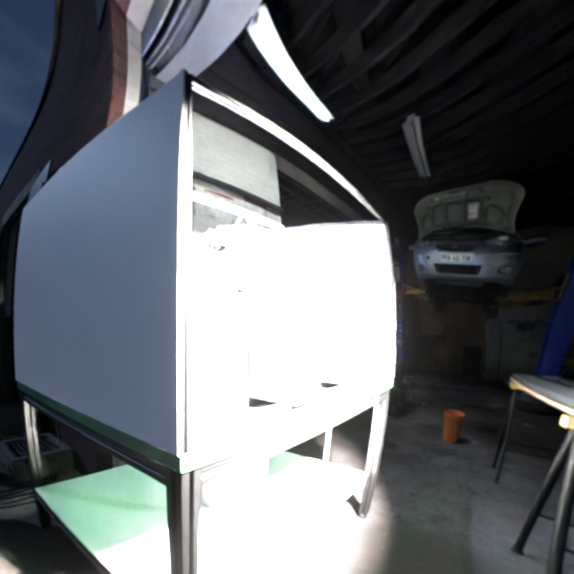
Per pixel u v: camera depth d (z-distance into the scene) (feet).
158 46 5.124
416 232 23.023
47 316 3.330
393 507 5.373
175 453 1.989
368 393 4.027
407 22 7.150
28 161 10.002
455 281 12.050
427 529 4.375
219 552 3.476
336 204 17.595
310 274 5.735
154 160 1.853
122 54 5.174
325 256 3.888
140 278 2.061
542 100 9.953
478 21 9.719
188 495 2.113
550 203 16.037
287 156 12.201
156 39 5.233
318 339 5.806
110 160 2.244
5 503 5.523
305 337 5.995
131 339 2.195
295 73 7.339
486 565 3.336
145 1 4.967
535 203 15.462
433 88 8.957
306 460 6.032
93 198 2.457
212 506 4.410
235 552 3.467
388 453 8.089
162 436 2.062
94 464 6.665
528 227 18.353
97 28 5.438
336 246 5.257
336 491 4.754
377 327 4.957
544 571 3.309
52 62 7.769
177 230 1.773
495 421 9.982
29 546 4.380
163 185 1.816
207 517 4.226
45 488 4.794
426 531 4.327
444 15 8.998
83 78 6.247
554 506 4.623
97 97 5.715
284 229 5.909
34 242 3.634
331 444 9.070
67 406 3.171
